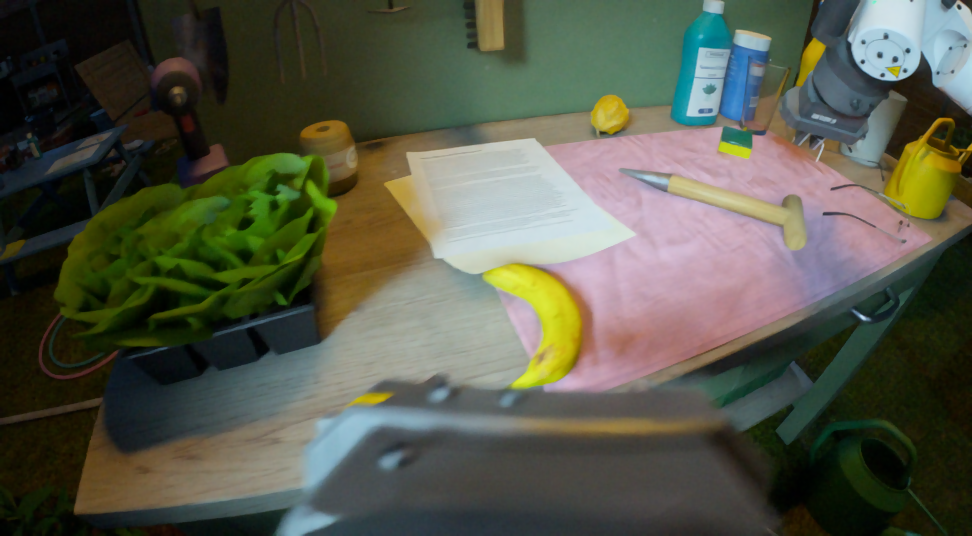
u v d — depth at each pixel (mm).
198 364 343
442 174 621
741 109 806
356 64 645
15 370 1220
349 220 536
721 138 682
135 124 2980
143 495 247
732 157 678
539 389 114
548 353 339
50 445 1009
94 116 3296
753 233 502
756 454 88
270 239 287
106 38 5024
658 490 66
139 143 2283
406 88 696
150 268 267
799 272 440
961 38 254
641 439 87
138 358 298
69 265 275
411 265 466
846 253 467
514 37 698
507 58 718
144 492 250
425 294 430
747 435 1123
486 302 421
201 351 324
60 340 1386
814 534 853
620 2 708
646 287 430
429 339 384
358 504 62
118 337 242
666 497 64
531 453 83
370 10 601
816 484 894
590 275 447
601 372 350
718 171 635
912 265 469
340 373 353
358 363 362
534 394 111
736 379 494
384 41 637
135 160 2212
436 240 497
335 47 618
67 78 5067
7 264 1535
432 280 446
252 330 358
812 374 1272
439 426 95
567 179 603
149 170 2671
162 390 326
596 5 701
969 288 1536
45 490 431
